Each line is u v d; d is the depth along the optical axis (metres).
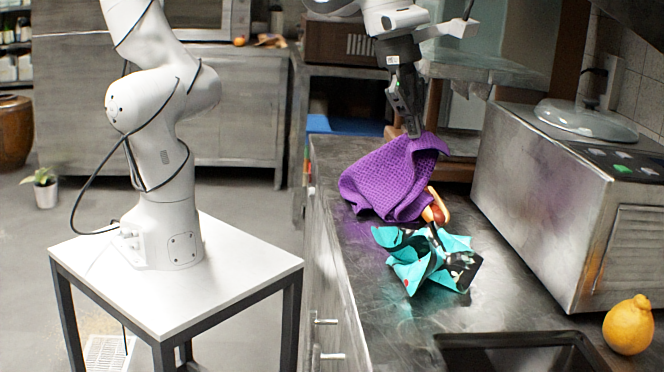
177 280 1.058
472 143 1.270
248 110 2.974
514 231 0.858
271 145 3.080
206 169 3.399
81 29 2.540
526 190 0.818
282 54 2.799
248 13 2.779
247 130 3.025
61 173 2.883
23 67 5.243
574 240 0.684
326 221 0.992
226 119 2.983
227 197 3.030
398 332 0.661
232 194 3.073
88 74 2.655
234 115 2.978
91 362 1.724
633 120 1.025
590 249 0.652
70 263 1.075
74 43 2.568
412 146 0.931
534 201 0.794
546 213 0.758
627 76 1.034
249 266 1.131
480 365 0.605
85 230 2.548
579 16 0.987
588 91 1.194
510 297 0.753
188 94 0.973
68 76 2.644
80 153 2.846
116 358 1.757
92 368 1.696
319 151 1.261
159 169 1.002
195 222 1.110
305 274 1.446
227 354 1.842
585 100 0.844
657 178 0.640
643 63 0.973
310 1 0.860
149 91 0.902
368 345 0.634
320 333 1.039
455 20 0.786
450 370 0.594
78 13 2.499
